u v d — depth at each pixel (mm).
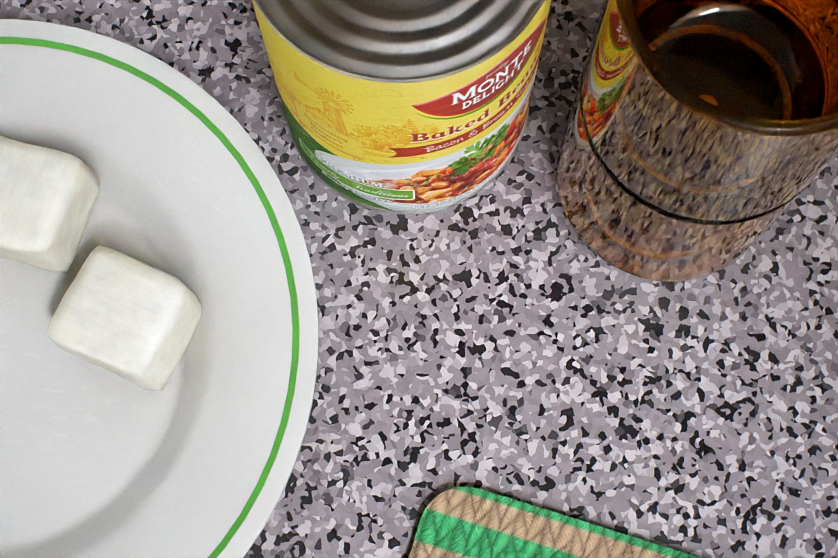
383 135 315
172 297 341
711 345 368
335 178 367
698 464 359
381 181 351
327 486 359
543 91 388
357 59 283
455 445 362
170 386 361
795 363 366
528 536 351
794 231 376
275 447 340
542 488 358
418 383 366
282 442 340
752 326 369
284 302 351
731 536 354
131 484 353
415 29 286
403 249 376
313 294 350
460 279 374
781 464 359
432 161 336
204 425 348
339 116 311
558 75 389
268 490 337
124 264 344
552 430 362
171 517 341
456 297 372
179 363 362
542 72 389
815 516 355
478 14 286
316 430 363
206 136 364
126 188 371
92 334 339
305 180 382
